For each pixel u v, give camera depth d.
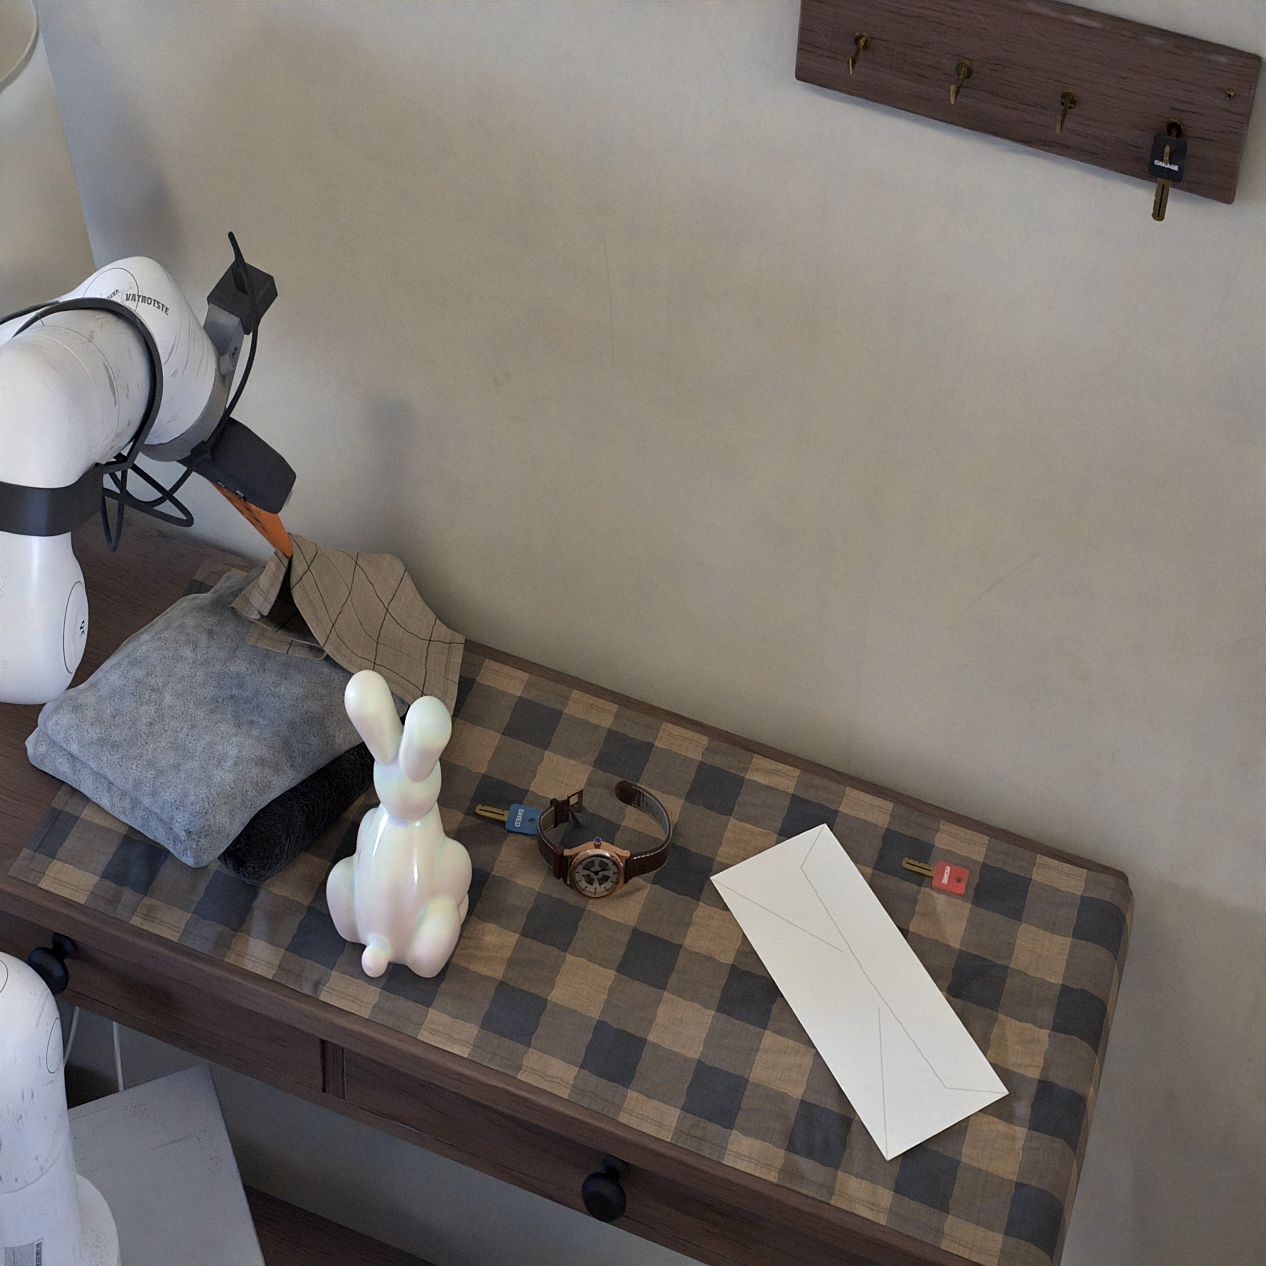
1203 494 1.673
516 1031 1.705
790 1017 1.726
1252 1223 1.998
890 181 1.639
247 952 1.737
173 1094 1.739
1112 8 1.522
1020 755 1.843
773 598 1.853
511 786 1.855
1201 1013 1.906
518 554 1.924
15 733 1.864
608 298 1.770
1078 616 1.761
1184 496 1.679
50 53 1.843
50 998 1.440
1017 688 1.813
